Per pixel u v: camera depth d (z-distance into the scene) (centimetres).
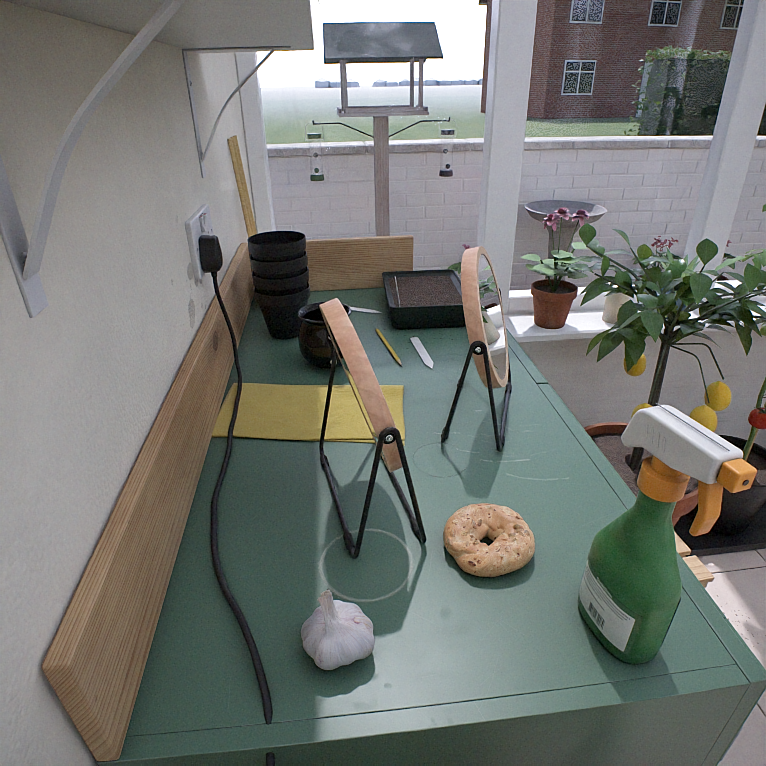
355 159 298.4
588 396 186.1
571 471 66.7
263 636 47.4
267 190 146.3
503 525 55.5
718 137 155.0
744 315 107.8
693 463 34.5
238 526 59.4
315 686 43.3
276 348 99.4
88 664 35.0
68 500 38.4
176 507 56.6
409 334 103.8
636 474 140.6
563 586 51.5
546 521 59.2
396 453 50.2
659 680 42.9
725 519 165.6
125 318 51.6
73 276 41.4
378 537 57.7
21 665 31.2
